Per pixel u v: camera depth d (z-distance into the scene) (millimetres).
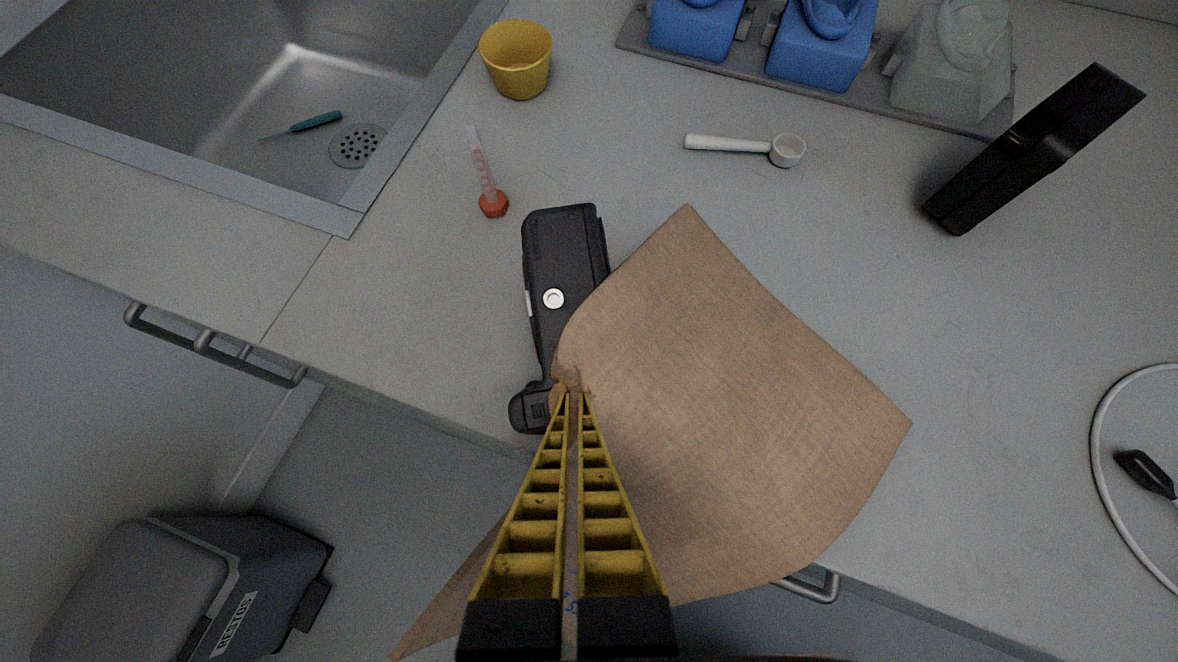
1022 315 322
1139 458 274
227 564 772
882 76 401
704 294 264
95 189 366
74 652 704
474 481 1139
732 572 276
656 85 406
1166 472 282
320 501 1123
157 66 539
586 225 230
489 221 353
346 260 340
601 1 449
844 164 372
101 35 485
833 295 328
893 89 389
